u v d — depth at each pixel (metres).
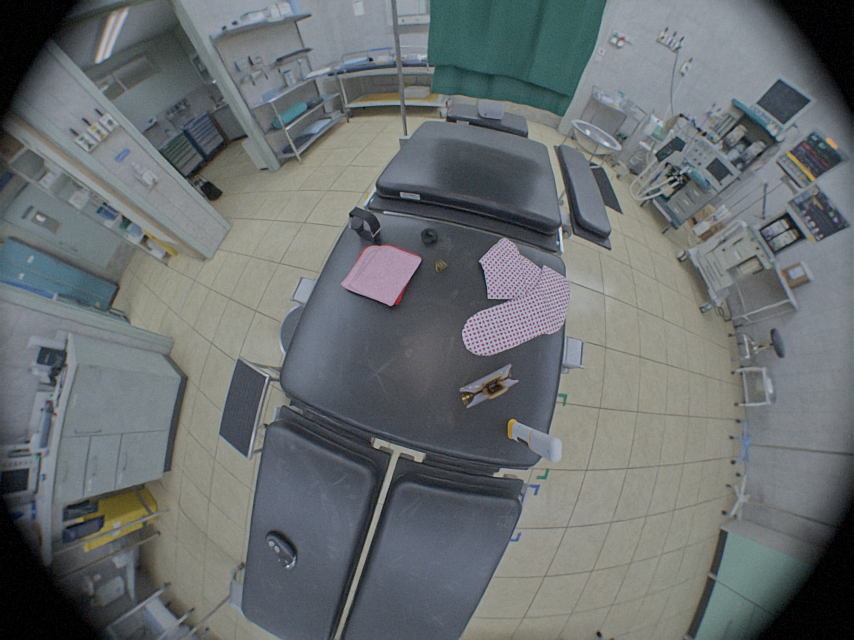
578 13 0.145
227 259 1.462
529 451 0.268
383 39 1.487
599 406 1.007
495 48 0.292
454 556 0.202
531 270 0.373
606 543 0.625
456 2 0.199
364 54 1.705
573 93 0.339
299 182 1.774
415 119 2.224
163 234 0.992
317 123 1.909
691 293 1.274
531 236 0.466
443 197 0.461
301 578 0.165
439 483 0.270
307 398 0.301
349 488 0.249
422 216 0.493
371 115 2.365
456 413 0.297
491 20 0.224
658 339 1.131
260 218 1.618
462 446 0.278
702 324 1.145
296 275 1.359
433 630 0.128
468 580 0.179
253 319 1.247
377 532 0.228
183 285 1.394
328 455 0.271
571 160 0.556
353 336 0.336
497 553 0.199
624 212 1.625
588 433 0.954
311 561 0.185
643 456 0.832
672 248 1.484
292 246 1.457
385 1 0.970
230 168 2.210
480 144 0.544
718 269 0.968
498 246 0.378
